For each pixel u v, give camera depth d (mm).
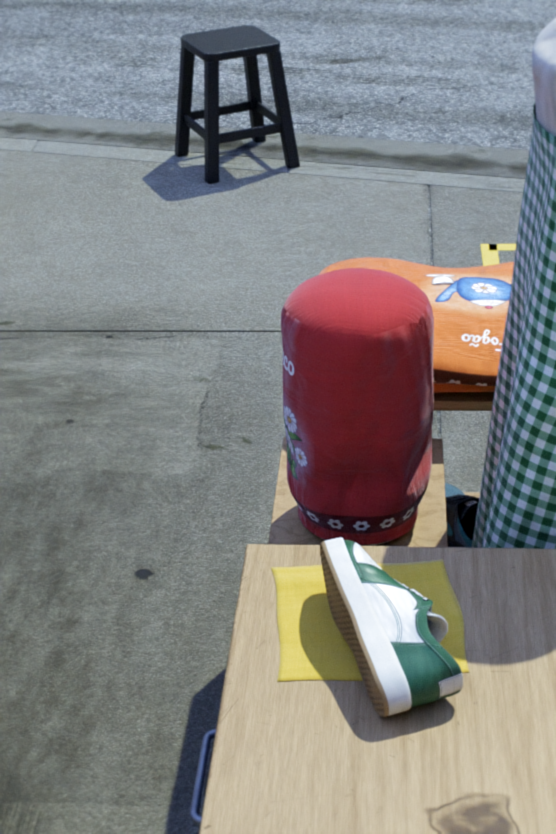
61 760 2511
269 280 4235
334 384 1849
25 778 2476
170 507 3198
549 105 1654
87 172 5101
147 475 3318
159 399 3631
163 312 4074
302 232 4543
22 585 2965
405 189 4832
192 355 3835
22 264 4411
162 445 3433
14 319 4073
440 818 1409
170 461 3368
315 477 1943
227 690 1587
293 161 5042
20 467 3372
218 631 2807
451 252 4359
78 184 4999
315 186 4890
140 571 2990
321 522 1990
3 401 3655
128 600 2906
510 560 1776
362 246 4426
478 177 4903
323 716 1544
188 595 2913
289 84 5920
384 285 1874
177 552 3046
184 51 4977
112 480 3306
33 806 2417
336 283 1881
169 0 7246
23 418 3575
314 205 4739
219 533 3101
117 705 2631
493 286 2380
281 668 1614
